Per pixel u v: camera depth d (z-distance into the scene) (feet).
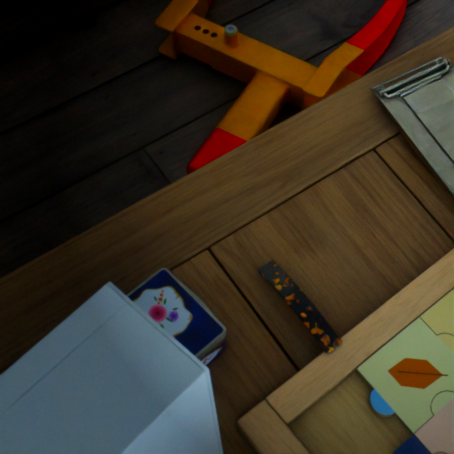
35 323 2.790
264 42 6.488
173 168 5.916
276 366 2.798
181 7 6.217
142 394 2.091
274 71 6.062
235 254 2.964
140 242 2.952
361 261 2.996
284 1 6.689
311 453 2.664
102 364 2.115
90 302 2.185
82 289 2.856
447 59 3.375
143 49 6.353
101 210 5.721
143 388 2.098
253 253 2.972
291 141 3.195
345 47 6.202
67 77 6.178
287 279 2.889
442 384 2.782
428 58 3.436
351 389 2.767
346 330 2.875
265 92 6.009
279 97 6.010
